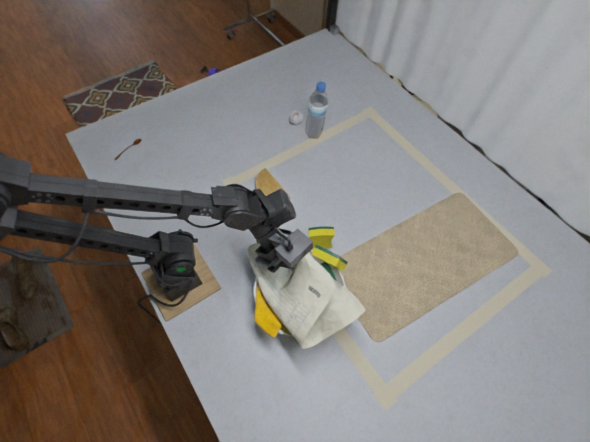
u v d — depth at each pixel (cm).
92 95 255.8
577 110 93.2
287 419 83.2
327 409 84.4
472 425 83.5
